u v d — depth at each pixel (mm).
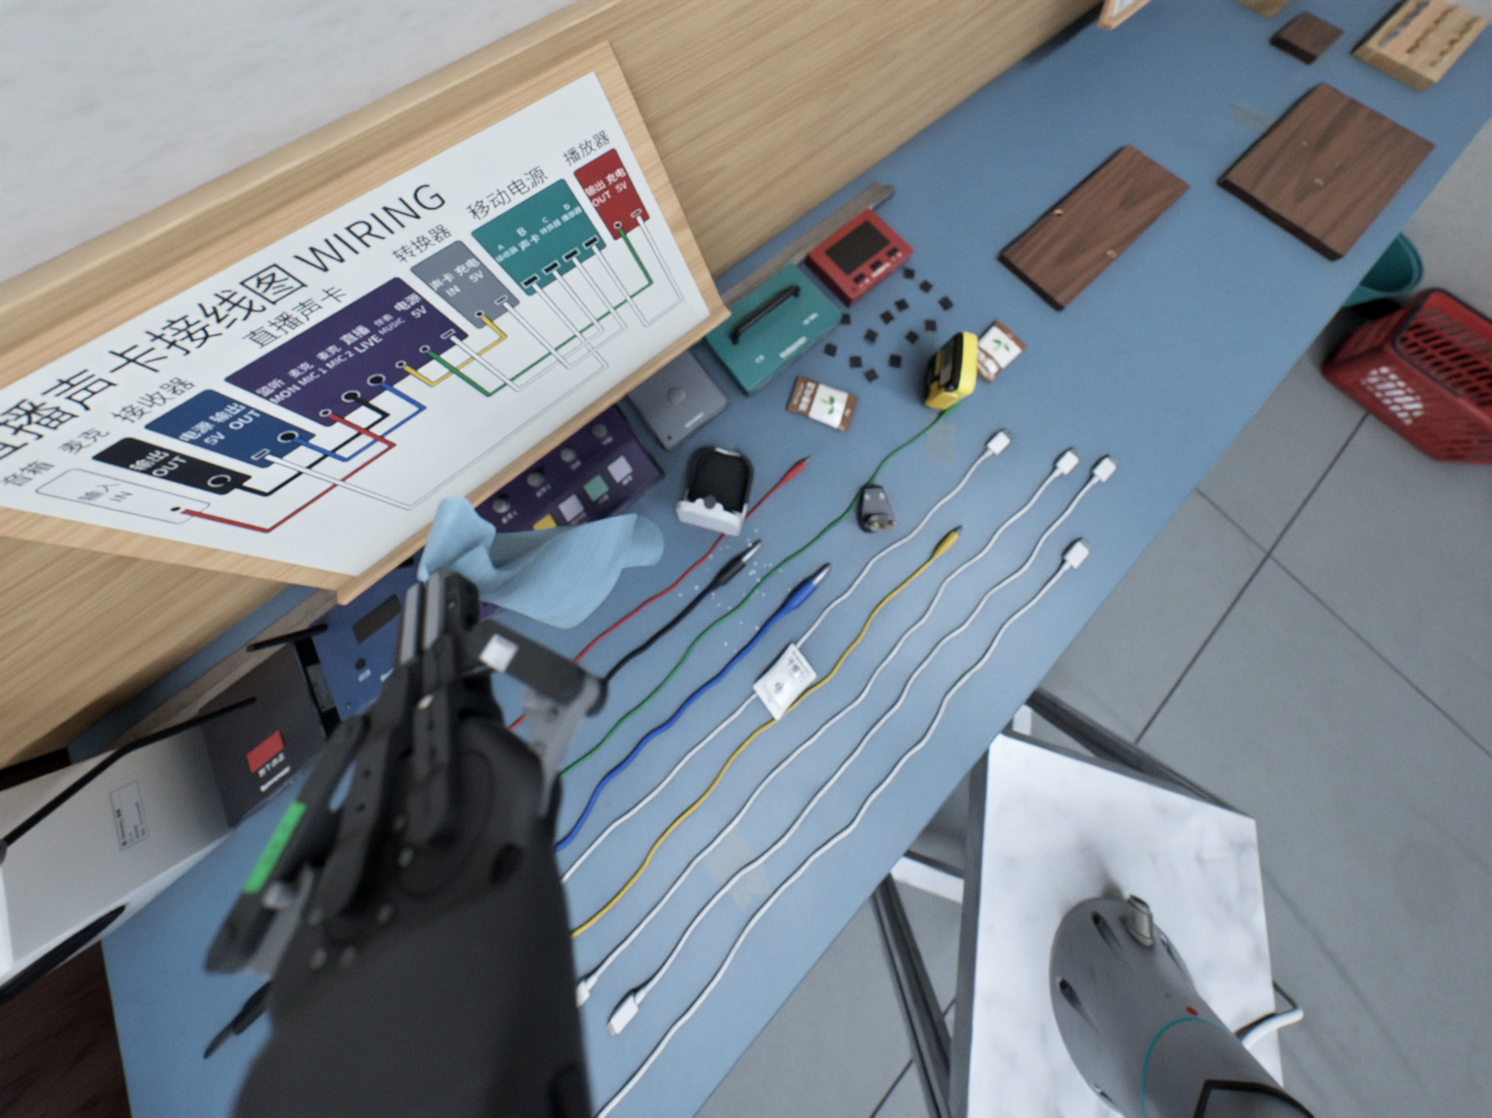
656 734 529
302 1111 102
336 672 523
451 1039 110
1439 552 1302
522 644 189
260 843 499
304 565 423
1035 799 605
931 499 628
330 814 173
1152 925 533
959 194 822
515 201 361
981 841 593
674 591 588
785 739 531
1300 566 1290
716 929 472
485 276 379
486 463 487
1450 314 1368
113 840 427
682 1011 451
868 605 581
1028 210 808
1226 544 1312
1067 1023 520
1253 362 700
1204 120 886
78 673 458
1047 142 867
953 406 668
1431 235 1356
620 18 334
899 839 498
